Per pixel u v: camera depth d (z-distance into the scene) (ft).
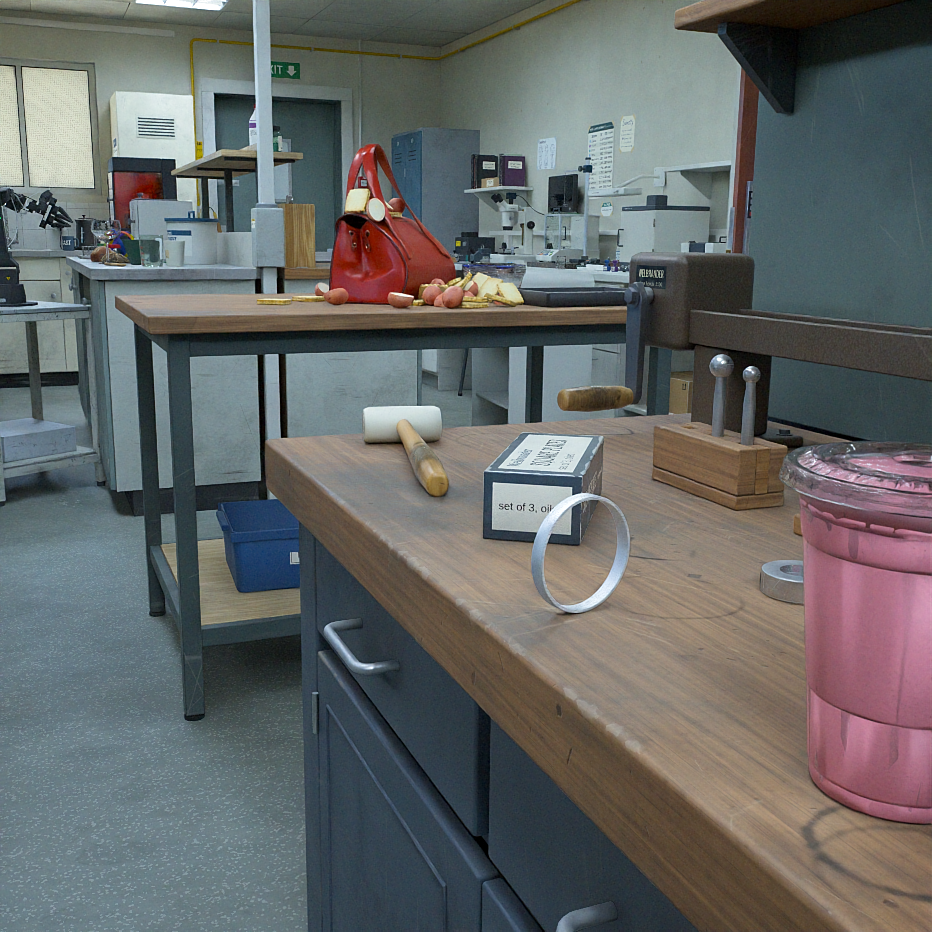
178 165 23.557
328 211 27.475
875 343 2.836
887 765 1.253
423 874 2.665
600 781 1.547
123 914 5.239
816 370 3.962
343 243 8.074
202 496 12.953
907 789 1.252
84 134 24.694
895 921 1.086
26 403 21.124
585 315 7.758
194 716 7.345
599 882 1.784
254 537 7.900
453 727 2.389
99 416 13.670
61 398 21.825
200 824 6.049
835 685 1.277
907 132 3.480
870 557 1.199
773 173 4.110
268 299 7.871
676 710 1.570
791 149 4.005
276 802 6.294
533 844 2.025
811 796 1.330
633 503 2.812
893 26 3.504
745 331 3.347
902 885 1.147
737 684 1.666
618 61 19.334
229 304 7.830
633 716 1.549
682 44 17.467
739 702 1.600
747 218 10.836
